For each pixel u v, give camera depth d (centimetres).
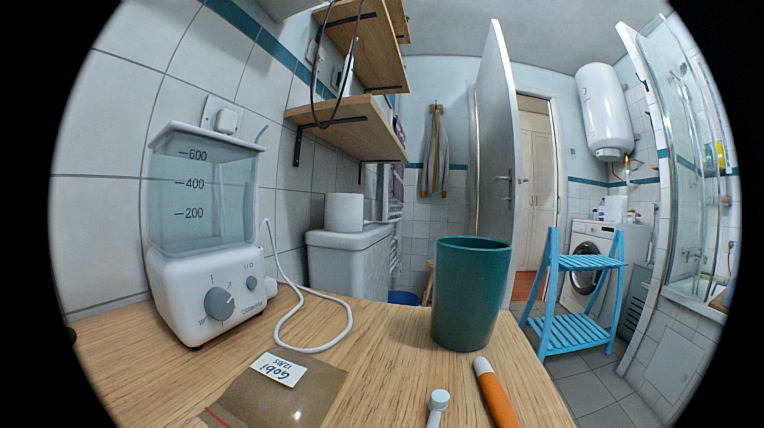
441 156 157.3
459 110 165.0
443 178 163.4
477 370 12.3
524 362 12.7
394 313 23.6
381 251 66.7
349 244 47.1
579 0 45.1
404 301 142.6
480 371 11.9
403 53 166.4
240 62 23.7
